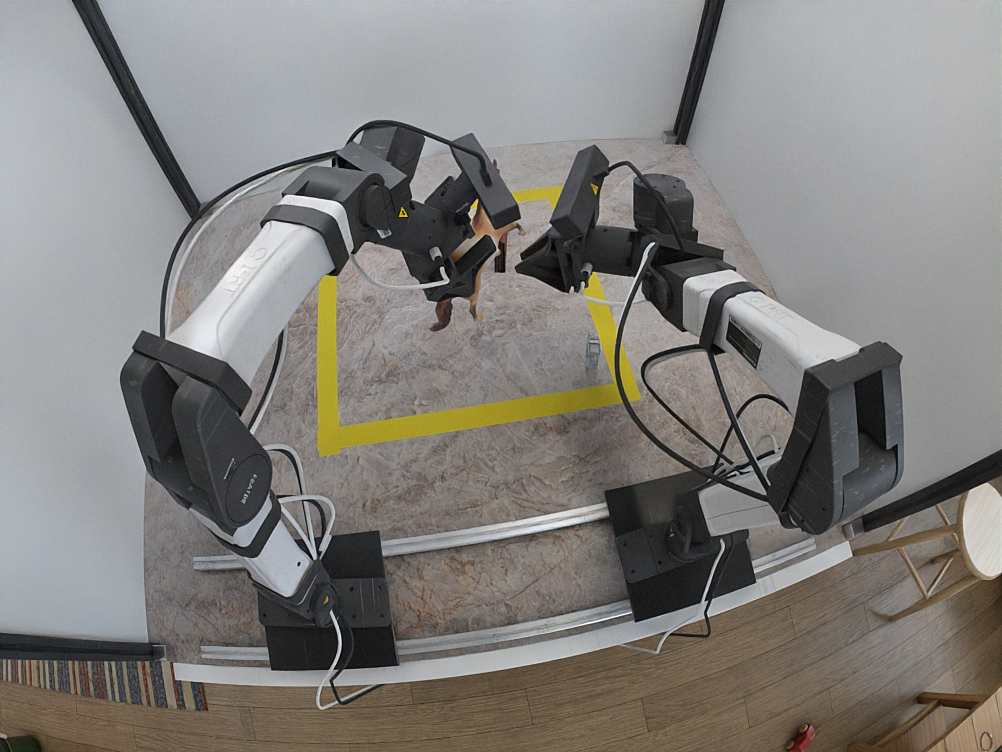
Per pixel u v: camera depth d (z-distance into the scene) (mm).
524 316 848
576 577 656
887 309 574
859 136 531
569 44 834
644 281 500
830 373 268
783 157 737
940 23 308
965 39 286
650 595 617
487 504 705
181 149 832
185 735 1117
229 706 1193
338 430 756
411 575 658
